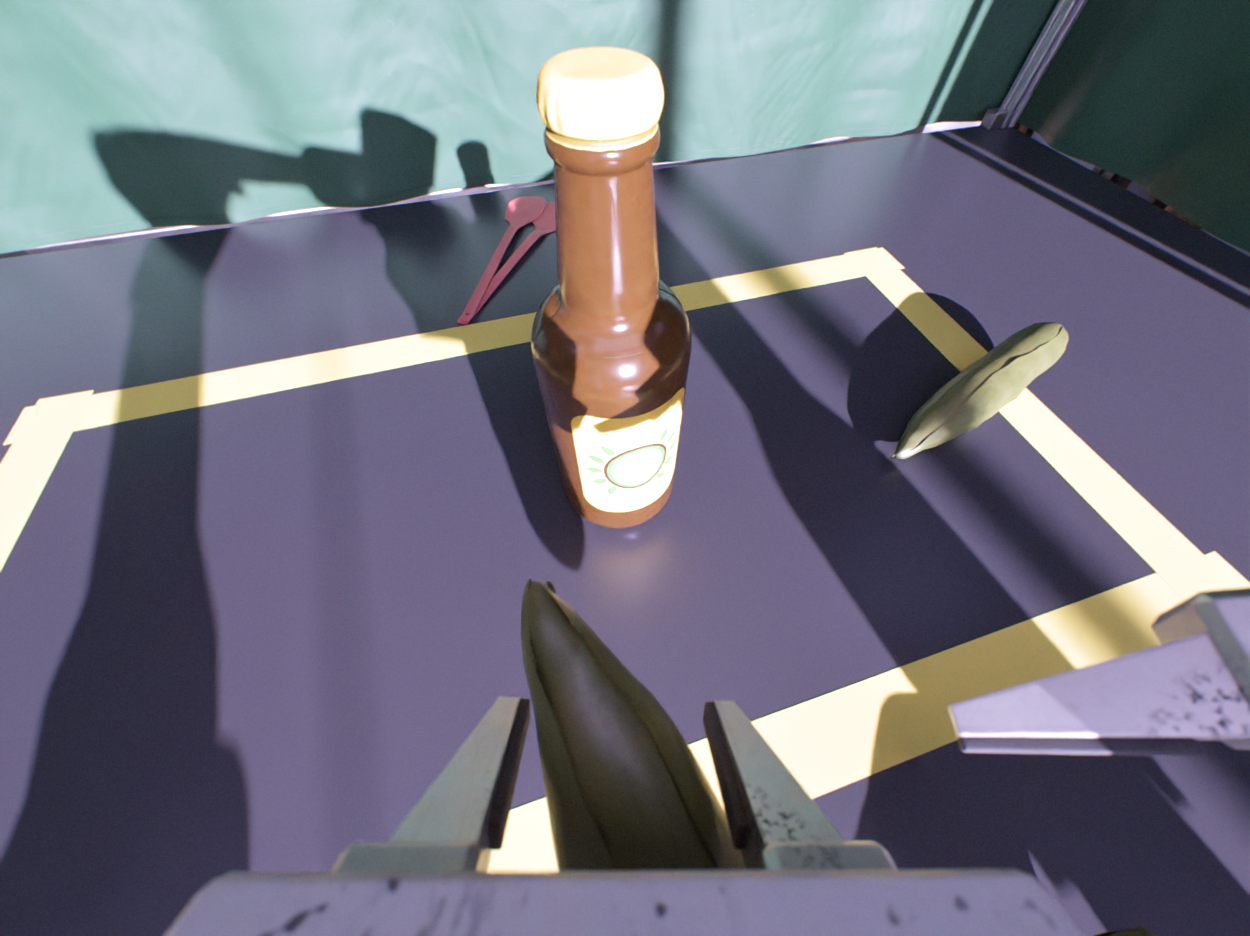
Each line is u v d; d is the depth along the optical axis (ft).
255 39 1.233
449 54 1.378
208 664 0.762
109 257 1.429
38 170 1.338
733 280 1.352
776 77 1.631
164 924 0.587
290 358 1.171
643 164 0.418
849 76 1.730
